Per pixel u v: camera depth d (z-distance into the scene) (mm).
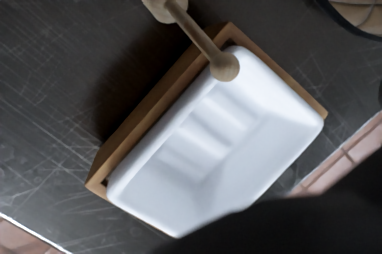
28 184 357
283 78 335
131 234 405
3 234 1462
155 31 333
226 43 315
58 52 320
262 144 361
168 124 310
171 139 348
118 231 400
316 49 378
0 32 304
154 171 355
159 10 299
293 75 382
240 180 362
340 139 426
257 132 364
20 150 343
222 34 308
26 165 350
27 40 311
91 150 360
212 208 366
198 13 337
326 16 367
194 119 344
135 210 331
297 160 422
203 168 367
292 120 354
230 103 346
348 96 407
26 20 306
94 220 388
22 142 341
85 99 340
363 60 395
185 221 360
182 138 350
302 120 349
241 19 348
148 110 320
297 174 429
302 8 358
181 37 341
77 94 337
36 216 371
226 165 369
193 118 343
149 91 348
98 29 321
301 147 350
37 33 311
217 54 235
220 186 367
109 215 390
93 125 351
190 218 365
